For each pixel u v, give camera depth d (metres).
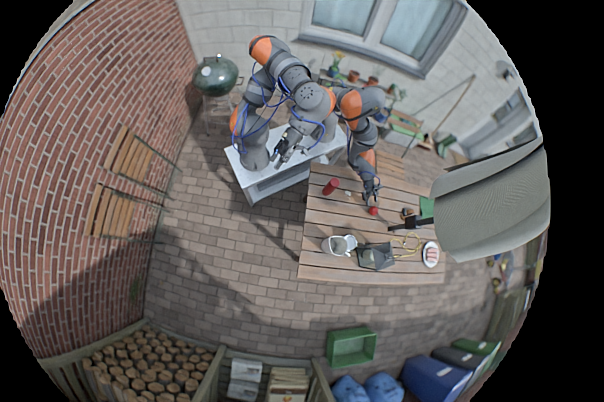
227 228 1.749
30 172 0.359
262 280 1.617
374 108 0.596
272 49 0.538
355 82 1.543
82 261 0.788
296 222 1.766
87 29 0.338
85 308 0.741
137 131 1.208
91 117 0.724
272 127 2.067
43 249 0.467
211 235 1.730
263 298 1.570
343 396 0.991
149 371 0.764
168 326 1.461
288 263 1.660
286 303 1.557
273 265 1.655
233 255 1.678
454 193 0.430
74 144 0.651
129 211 1.221
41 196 0.461
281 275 1.630
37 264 0.400
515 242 0.179
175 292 1.566
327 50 1.406
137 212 1.400
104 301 0.958
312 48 1.425
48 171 0.494
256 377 1.207
